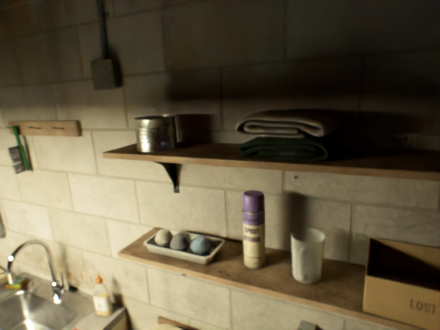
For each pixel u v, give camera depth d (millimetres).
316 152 713
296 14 827
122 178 1276
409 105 765
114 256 1425
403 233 848
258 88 923
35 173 1534
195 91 1020
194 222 1164
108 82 1123
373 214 870
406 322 690
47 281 1720
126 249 1084
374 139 819
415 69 741
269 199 1002
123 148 1023
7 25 1344
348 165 668
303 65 851
